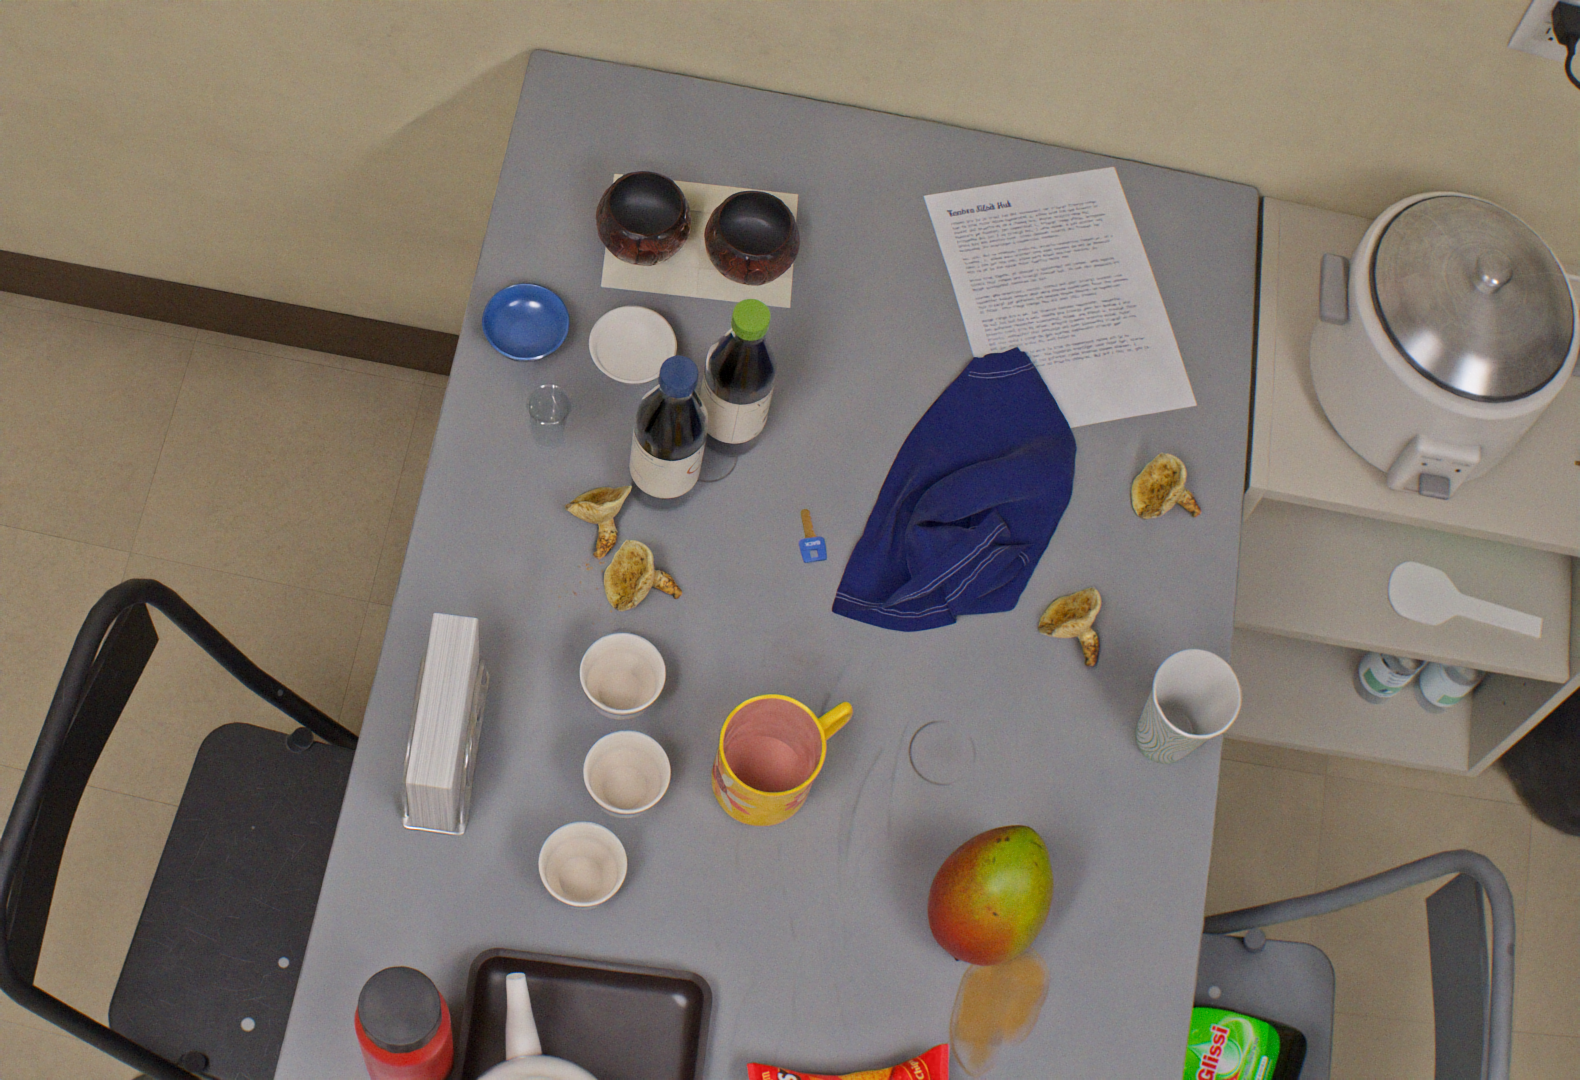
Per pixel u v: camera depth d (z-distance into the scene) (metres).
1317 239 2.185
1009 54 2.112
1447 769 2.570
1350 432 2.038
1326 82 2.029
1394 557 2.361
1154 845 1.875
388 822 1.894
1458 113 2.015
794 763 1.902
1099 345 2.104
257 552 2.813
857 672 1.955
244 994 2.103
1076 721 1.930
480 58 2.311
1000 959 1.764
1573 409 2.092
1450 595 2.332
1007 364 2.079
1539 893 2.570
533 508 2.031
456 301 2.768
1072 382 2.086
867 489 2.037
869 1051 1.796
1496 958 1.769
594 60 2.260
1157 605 1.981
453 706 1.809
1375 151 2.100
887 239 2.161
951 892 1.762
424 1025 1.597
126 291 2.921
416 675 1.957
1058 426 2.047
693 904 1.858
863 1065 1.790
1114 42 2.058
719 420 1.993
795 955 1.836
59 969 2.562
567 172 2.197
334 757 2.217
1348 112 2.059
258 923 2.137
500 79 2.337
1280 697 2.617
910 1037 1.801
